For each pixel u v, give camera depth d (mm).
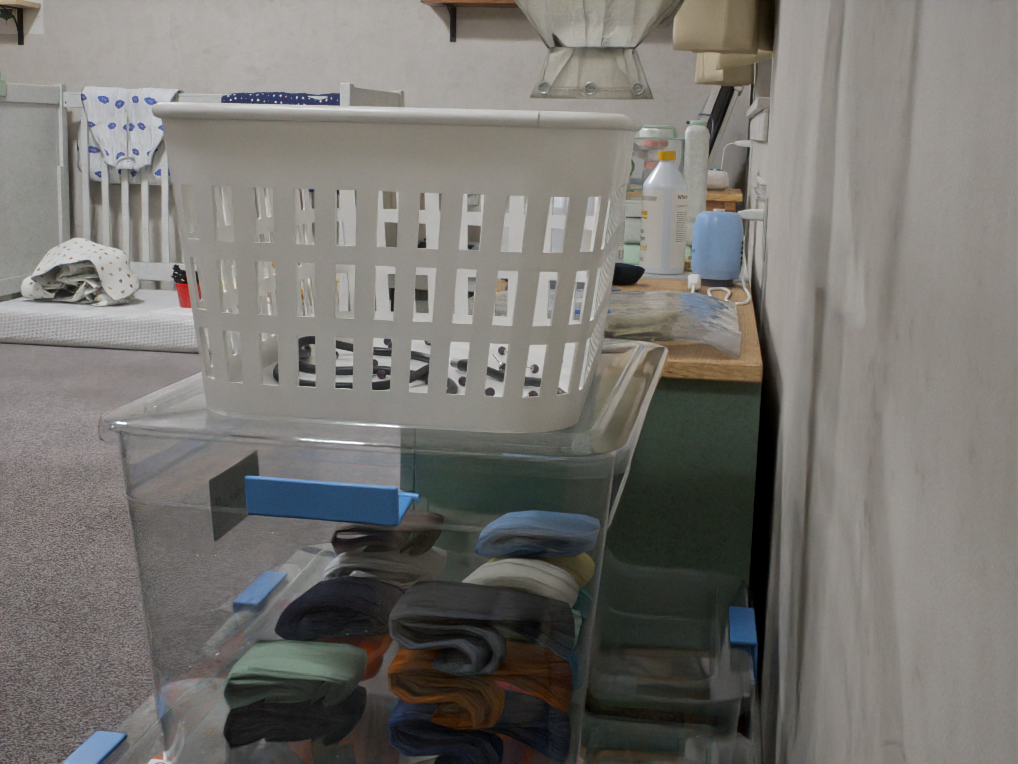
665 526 1649
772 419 1805
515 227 1358
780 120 2077
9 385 4027
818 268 1124
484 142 905
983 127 434
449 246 929
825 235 1068
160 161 5322
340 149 919
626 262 2769
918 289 558
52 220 5325
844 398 844
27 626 2118
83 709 1825
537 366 1176
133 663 1986
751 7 2417
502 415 958
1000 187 403
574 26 936
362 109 905
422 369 1109
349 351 1267
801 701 1043
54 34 5440
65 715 1804
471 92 5219
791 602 1224
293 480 887
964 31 478
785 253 1699
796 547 1201
